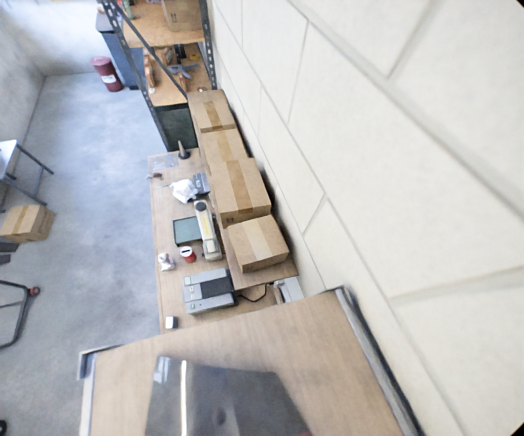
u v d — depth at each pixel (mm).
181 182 1430
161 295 1191
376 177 302
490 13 160
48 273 2132
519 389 201
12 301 2001
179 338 384
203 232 1220
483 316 216
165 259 1168
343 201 395
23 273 2131
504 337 204
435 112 210
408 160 249
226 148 981
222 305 1056
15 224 2183
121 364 364
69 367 1752
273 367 364
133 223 2425
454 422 282
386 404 342
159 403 326
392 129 259
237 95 1028
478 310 219
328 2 314
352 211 376
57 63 3845
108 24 2991
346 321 401
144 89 1341
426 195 238
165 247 1335
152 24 1281
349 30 289
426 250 255
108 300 2008
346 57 305
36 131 3191
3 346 1776
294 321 400
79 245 2284
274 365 365
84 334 1868
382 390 351
